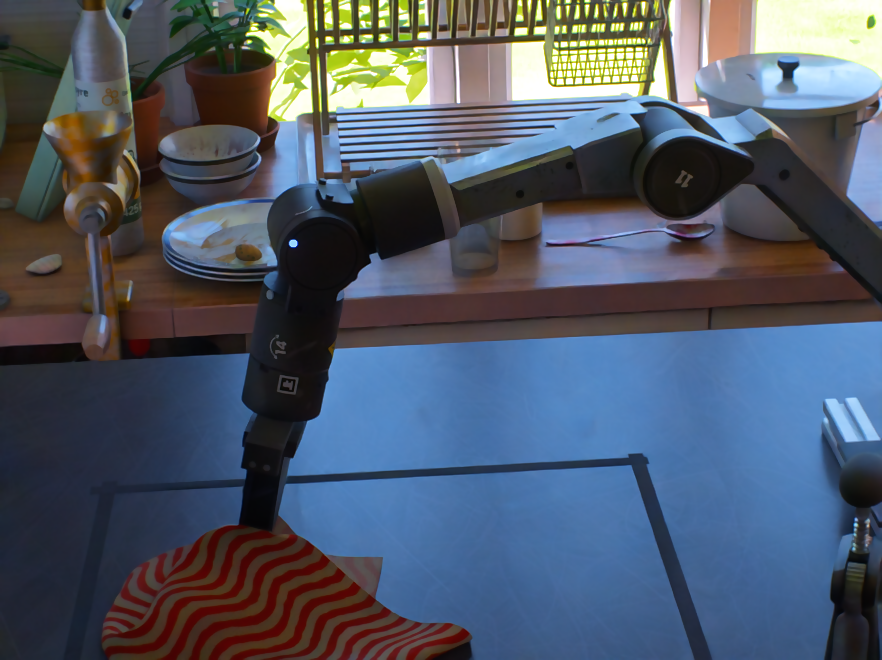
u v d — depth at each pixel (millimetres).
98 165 2028
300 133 2607
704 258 2215
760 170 1371
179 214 2379
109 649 1386
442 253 2247
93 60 2160
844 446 1589
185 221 2272
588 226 2311
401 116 2541
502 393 1772
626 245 2255
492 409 1743
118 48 2168
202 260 2174
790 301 2180
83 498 1616
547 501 1593
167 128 2671
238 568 1433
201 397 1779
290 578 1439
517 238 2270
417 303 2146
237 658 1397
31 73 2680
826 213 1395
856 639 1233
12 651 1417
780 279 2168
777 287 2172
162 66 2450
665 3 2392
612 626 1427
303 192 1349
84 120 2080
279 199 1361
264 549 1430
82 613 1459
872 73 2251
